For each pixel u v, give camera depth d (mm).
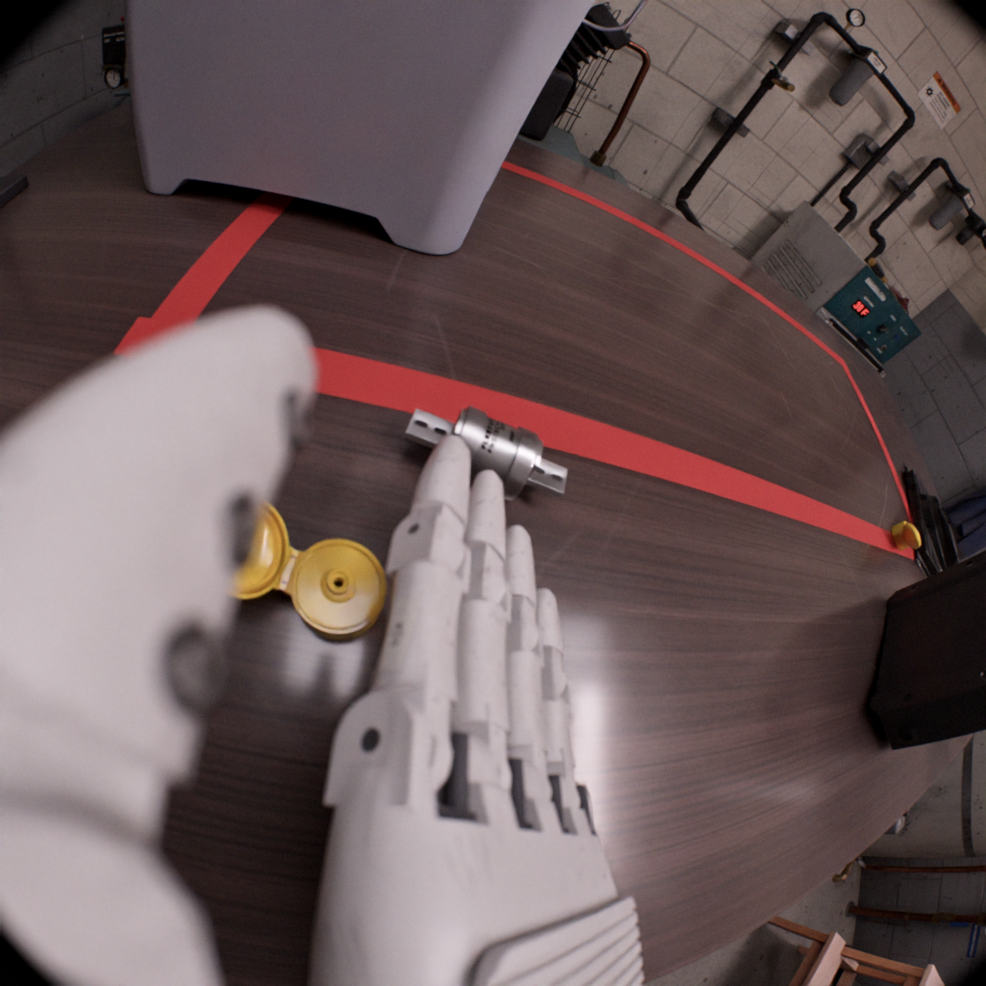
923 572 360
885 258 1174
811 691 199
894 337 990
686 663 175
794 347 441
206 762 93
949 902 538
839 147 856
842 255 889
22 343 110
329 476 152
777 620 211
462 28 113
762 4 523
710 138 975
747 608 205
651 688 163
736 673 183
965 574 213
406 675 61
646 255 366
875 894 852
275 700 112
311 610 114
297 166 177
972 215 765
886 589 292
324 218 219
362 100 145
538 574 167
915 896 686
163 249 164
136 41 83
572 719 145
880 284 844
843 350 598
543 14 106
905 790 198
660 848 130
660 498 213
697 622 187
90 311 133
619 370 250
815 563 252
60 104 404
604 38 526
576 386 227
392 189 193
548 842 60
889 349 1041
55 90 355
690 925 114
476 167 183
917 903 658
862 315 957
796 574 237
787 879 137
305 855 92
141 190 176
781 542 243
